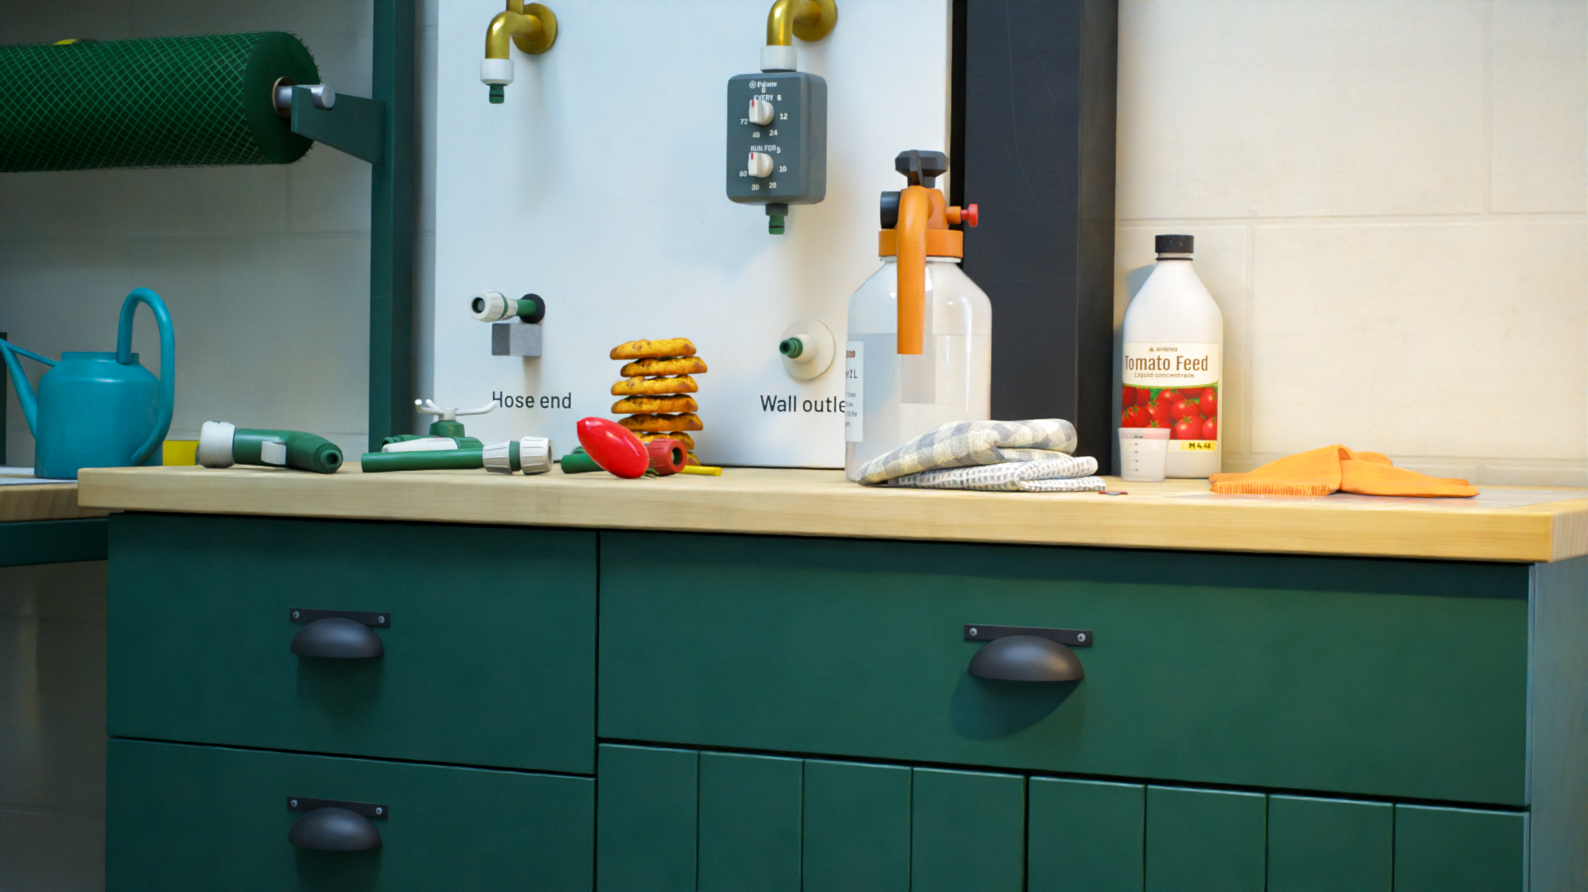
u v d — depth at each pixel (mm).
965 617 2221
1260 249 2766
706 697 2321
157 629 2566
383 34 3136
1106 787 2171
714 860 2319
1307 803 2102
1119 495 2222
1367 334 2720
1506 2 2660
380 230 3139
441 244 3059
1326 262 2737
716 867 2318
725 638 2313
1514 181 2658
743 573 2306
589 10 2977
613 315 2967
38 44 3427
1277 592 2111
